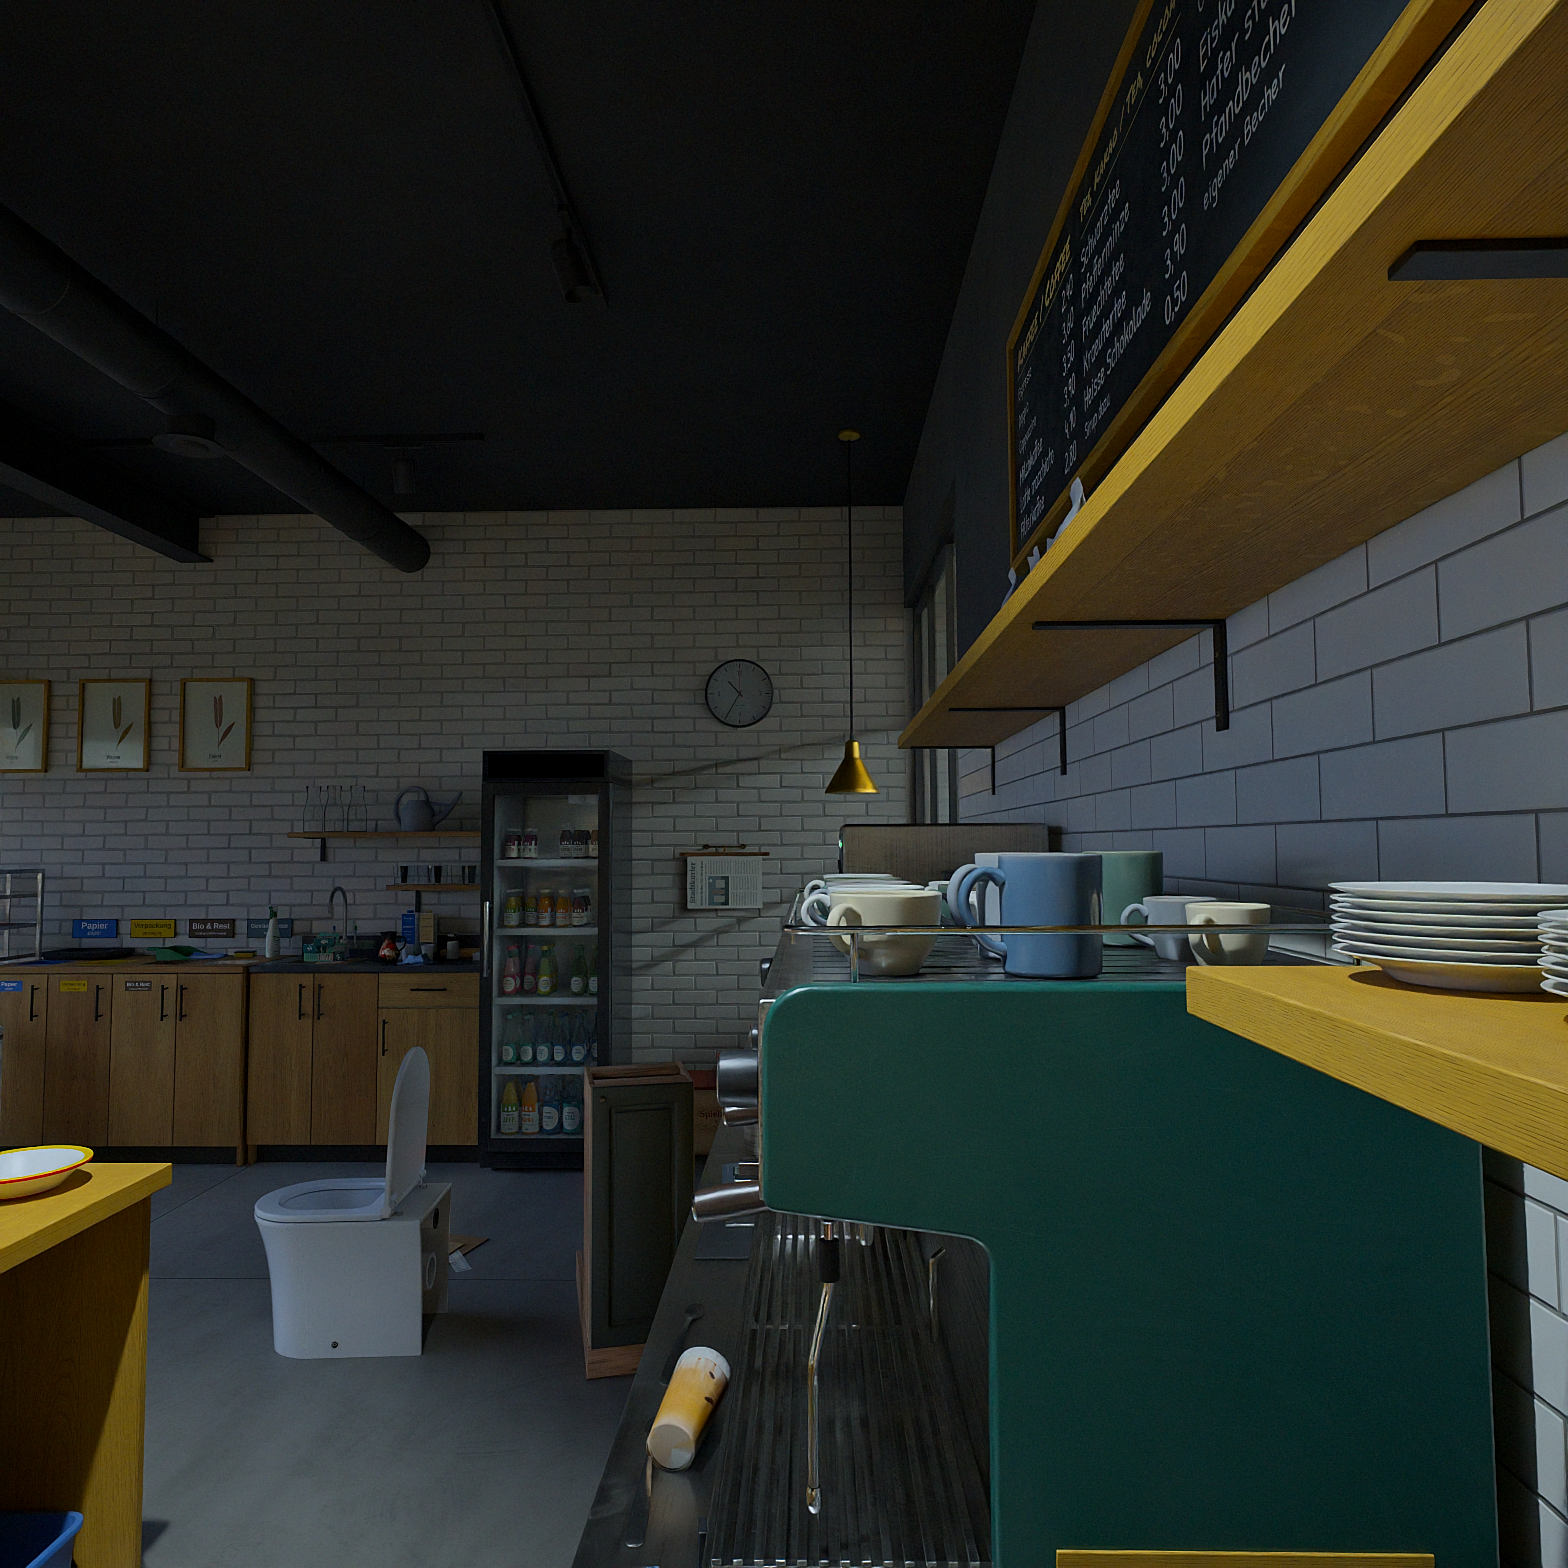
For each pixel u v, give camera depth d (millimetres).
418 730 5600
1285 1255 715
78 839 5613
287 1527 2328
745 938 5492
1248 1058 723
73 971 5016
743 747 5551
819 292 3438
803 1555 728
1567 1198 682
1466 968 525
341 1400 2862
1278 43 1054
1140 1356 714
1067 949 801
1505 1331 744
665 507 5609
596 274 3282
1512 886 623
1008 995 730
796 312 3566
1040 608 1173
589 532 5639
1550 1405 699
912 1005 731
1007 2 2258
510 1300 3487
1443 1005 501
